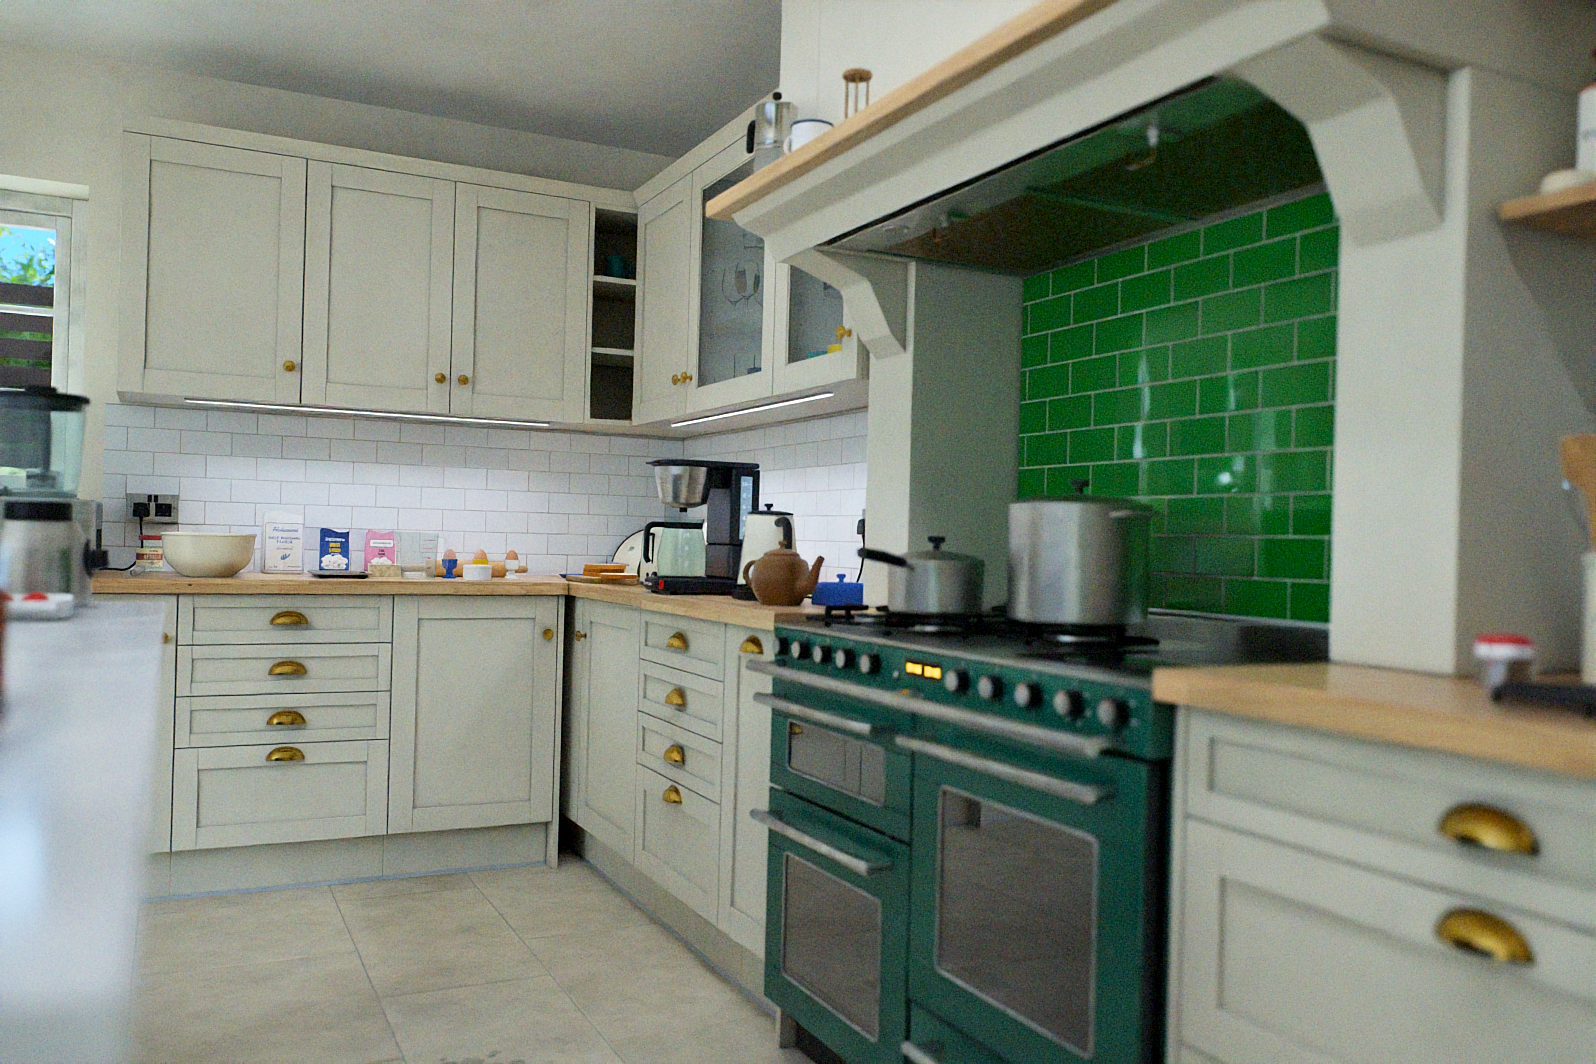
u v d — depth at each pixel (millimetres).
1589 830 1131
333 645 3608
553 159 4477
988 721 1753
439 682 3752
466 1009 2741
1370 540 1658
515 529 4419
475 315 4037
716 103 4088
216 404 3890
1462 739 1192
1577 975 1129
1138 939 1576
